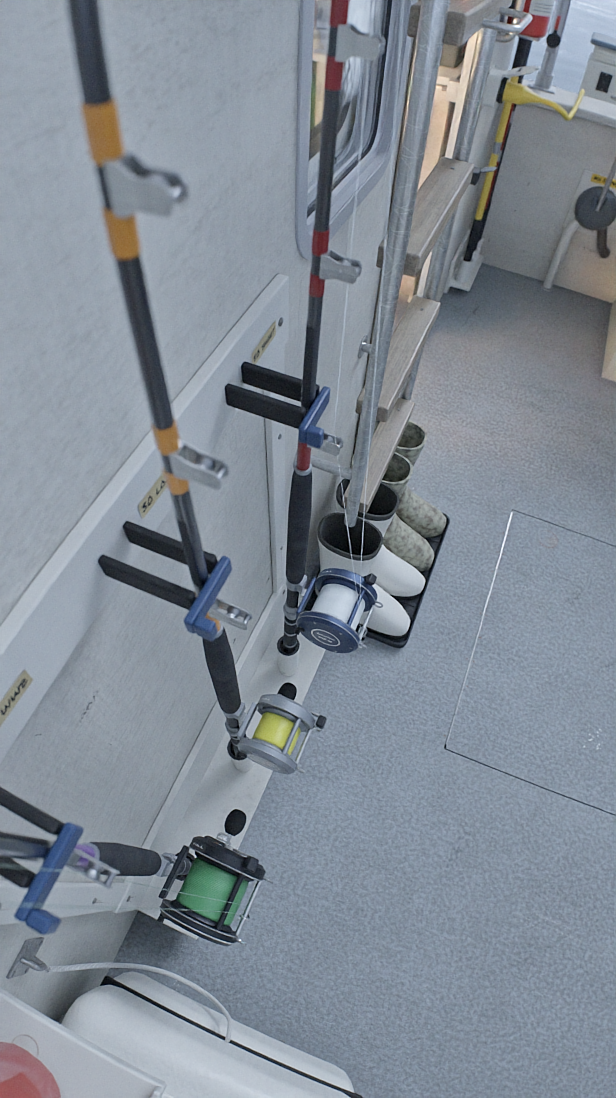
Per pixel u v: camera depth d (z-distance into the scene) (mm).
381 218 1063
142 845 1054
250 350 668
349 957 1183
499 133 1899
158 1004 888
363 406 935
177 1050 744
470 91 800
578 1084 1037
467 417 2072
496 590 1691
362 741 1441
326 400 646
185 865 967
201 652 984
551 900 1254
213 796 1264
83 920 874
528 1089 1037
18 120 278
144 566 650
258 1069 761
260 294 672
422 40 491
